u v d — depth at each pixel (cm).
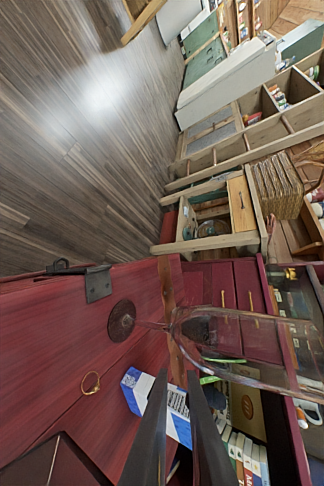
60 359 14.5
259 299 69.9
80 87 83.4
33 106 61.3
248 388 77.7
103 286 19.7
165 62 231.3
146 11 113.4
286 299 94.8
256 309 68.6
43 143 62.6
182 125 234.8
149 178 135.3
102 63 102.6
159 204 144.6
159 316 30.0
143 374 20.1
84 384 16.1
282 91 178.2
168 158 182.9
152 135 153.7
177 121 240.7
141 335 24.8
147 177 132.4
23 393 12.0
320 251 93.7
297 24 263.0
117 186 97.5
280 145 106.5
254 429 69.0
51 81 69.5
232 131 160.8
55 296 14.9
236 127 159.4
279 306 94.9
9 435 11.1
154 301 29.3
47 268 24.7
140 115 138.0
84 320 17.1
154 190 140.1
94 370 17.2
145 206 122.8
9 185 51.2
